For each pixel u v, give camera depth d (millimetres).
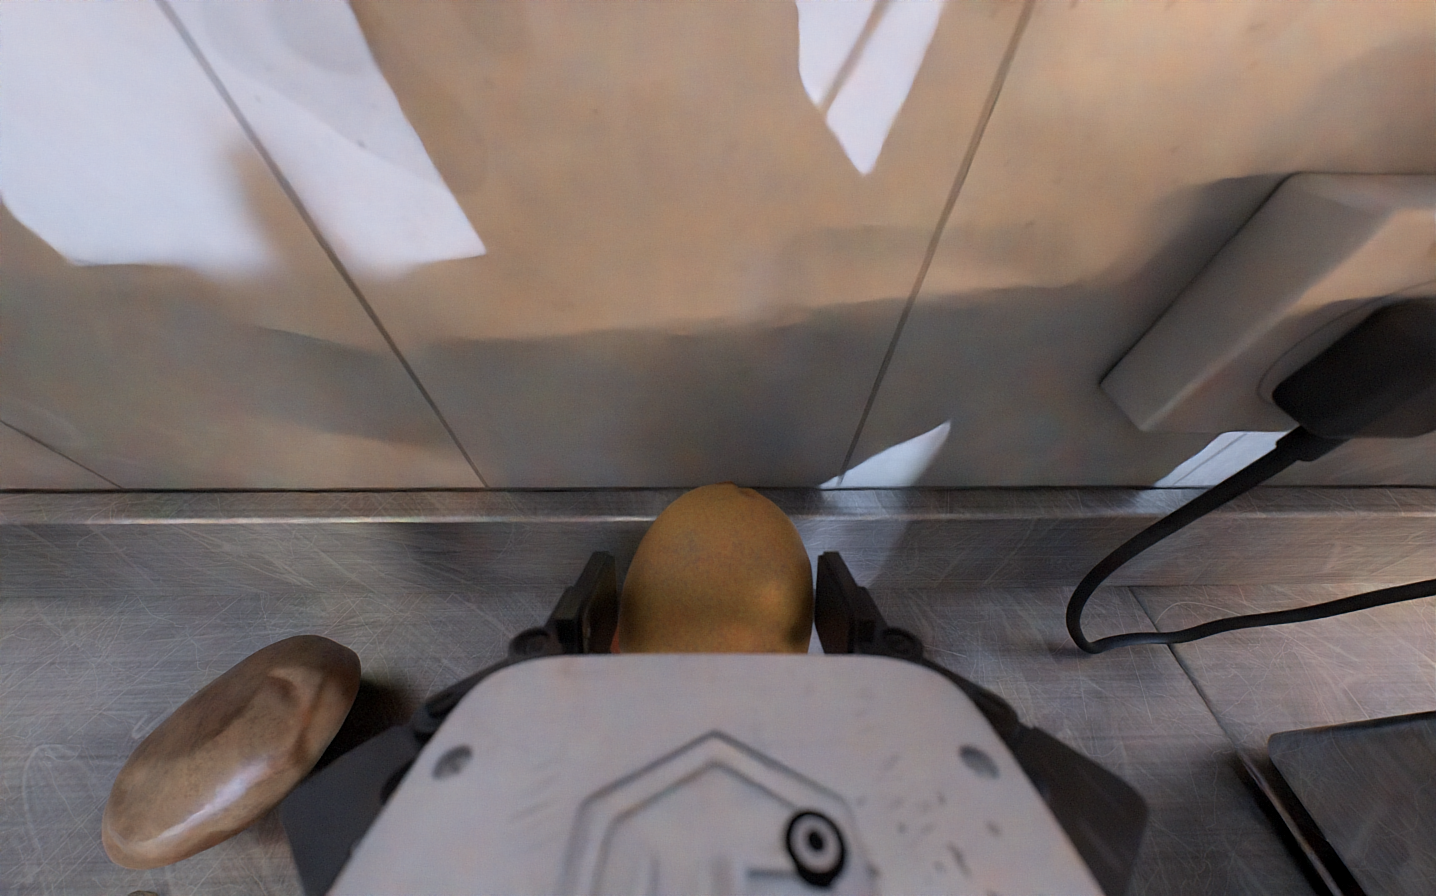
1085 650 272
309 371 175
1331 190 117
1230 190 129
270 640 277
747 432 208
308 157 119
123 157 118
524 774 63
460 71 106
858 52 104
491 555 257
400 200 127
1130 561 279
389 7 97
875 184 126
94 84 106
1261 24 102
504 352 170
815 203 130
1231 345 139
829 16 99
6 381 176
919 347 171
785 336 166
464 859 53
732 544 142
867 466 230
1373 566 292
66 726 245
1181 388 154
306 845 73
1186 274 150
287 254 139
